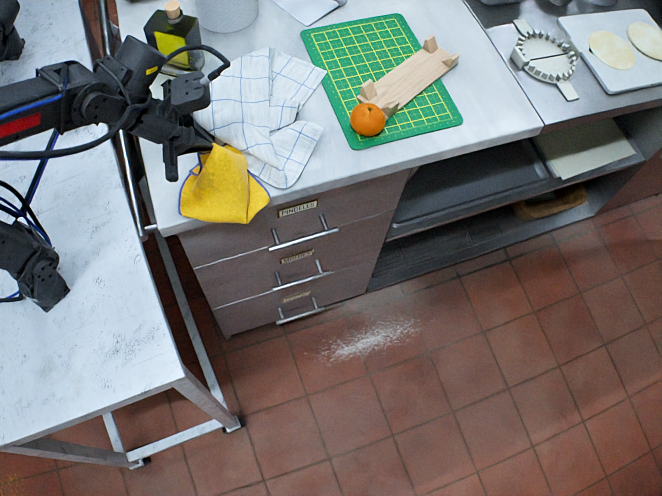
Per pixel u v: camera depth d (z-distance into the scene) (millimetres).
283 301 1438
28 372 733
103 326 774
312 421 1574
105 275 807
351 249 1274
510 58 1052
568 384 1679
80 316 777
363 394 1620
